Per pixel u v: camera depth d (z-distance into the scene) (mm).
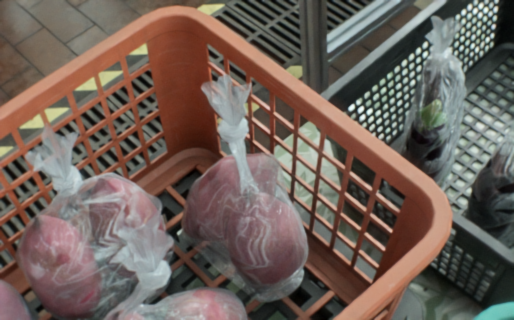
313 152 924
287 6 2419
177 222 671
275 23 2375
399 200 748
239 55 584
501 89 961
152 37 621
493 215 705
